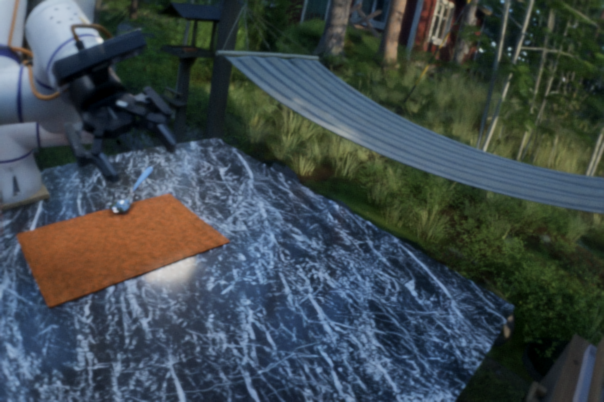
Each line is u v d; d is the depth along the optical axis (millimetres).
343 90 2475
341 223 1226
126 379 596
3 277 701
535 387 913
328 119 1946
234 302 828
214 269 910
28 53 567
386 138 1911
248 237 1056
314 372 705
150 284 816
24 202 945
